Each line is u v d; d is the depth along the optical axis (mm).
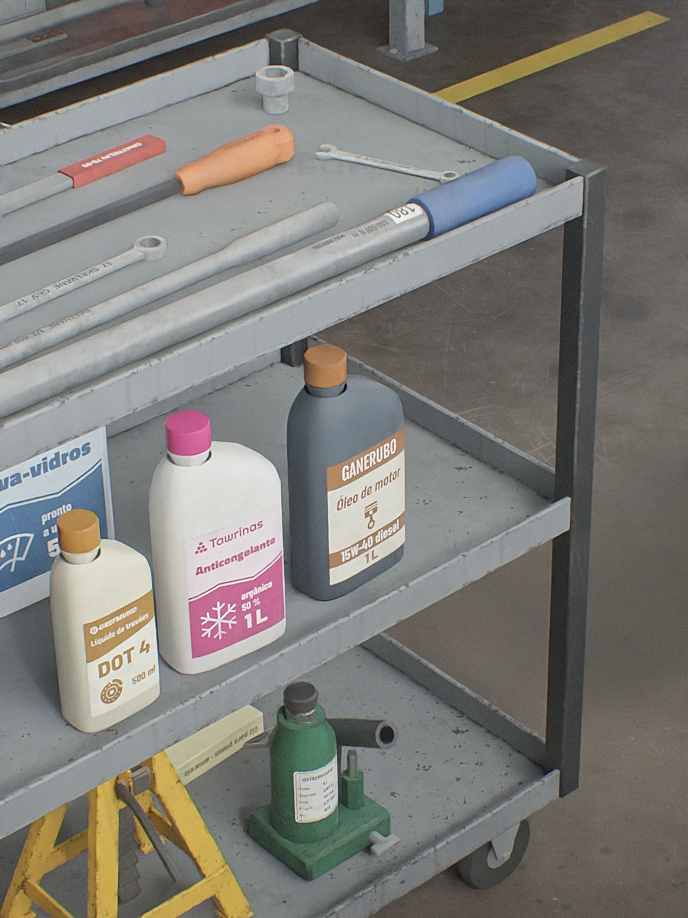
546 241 3838
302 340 2561
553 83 4372
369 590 2218
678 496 3199
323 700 2627
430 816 2460
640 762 2732
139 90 2292
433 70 4432
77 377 1845
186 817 2264
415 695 2631
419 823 2451
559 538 2321
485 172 2092
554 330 3590
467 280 3729
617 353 3528
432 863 2374
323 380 2092
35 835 2273
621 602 2996
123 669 2028
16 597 2180
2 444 1763
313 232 2080
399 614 2173
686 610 2980
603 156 4104
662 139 4159
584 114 4253
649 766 2725
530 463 2343
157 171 2203
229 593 2083
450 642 2931
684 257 3783
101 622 1986
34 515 2152
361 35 4581
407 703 2620
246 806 2478
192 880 2384
